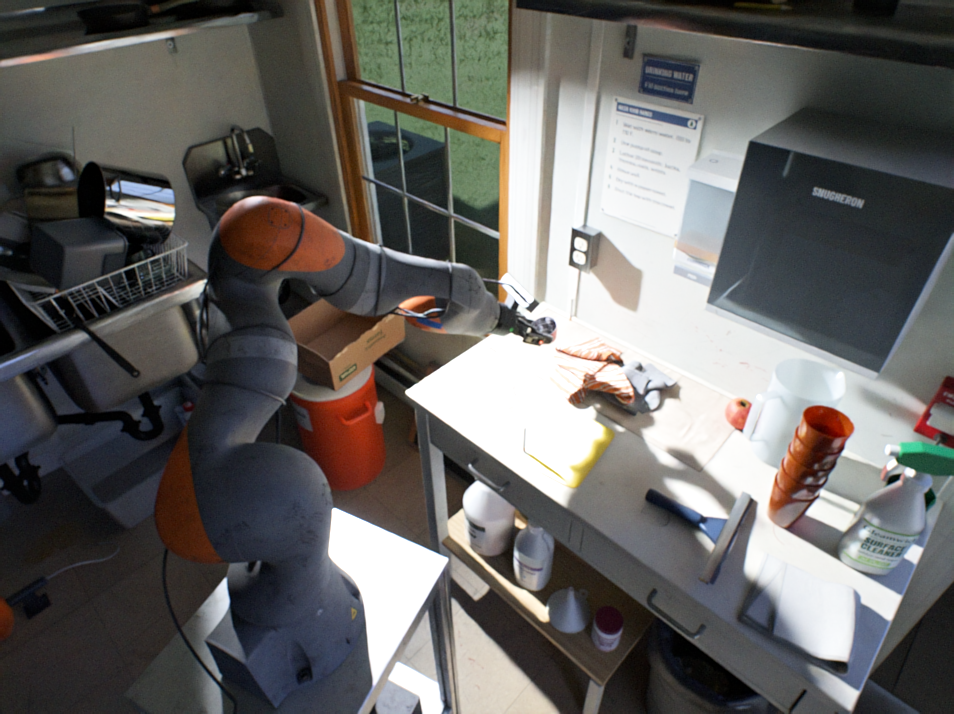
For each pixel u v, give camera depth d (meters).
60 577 2.061
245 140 2.237
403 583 1.170
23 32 1.751
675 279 1.426
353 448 2.184
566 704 1.709
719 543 1.114
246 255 0.940
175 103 2.195
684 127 1.236
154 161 2.228
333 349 2.202
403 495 2.296
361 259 1.066
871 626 1.007
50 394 2.315
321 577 0.965
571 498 1.226
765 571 1.084
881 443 1.252
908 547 1.020
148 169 2.224
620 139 1.354
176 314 1.852
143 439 2.244
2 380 1.562
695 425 1.375
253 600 0.935
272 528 0.822
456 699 1.599
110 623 1.929
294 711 0.995
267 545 0.831
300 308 3.011
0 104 1.841
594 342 1.590
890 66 0.955
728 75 1.132
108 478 2.398
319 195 2.409
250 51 2.305
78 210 1.714
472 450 1.420
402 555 1.218
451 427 1.401
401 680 1.630
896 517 0.989
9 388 1.599
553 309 1.753
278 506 0.822
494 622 1.900
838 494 1.218
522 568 1.668
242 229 0.925
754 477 1.256
